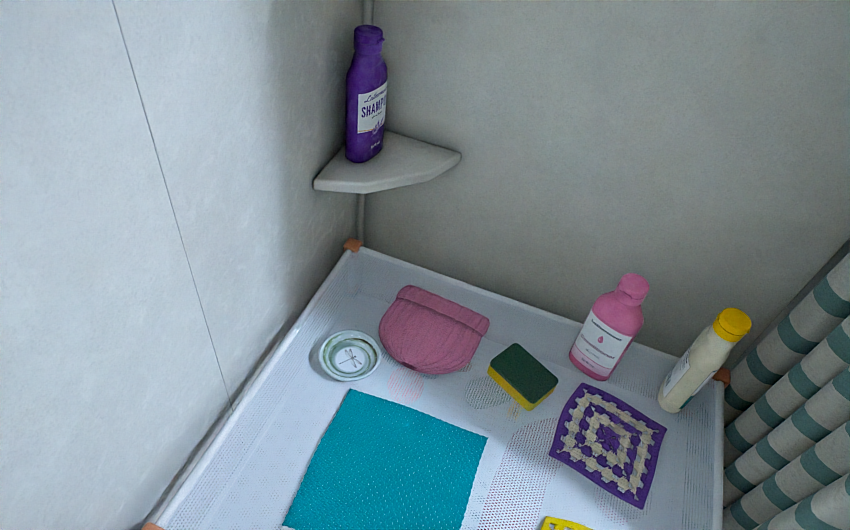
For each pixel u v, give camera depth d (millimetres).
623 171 874
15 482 491
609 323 820
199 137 573
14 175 391
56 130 410
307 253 958
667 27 714
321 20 728
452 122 926
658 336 1084
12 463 480
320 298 968
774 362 881
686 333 1053
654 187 874
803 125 734
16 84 370
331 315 948
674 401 858
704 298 983
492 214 1028
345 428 805
